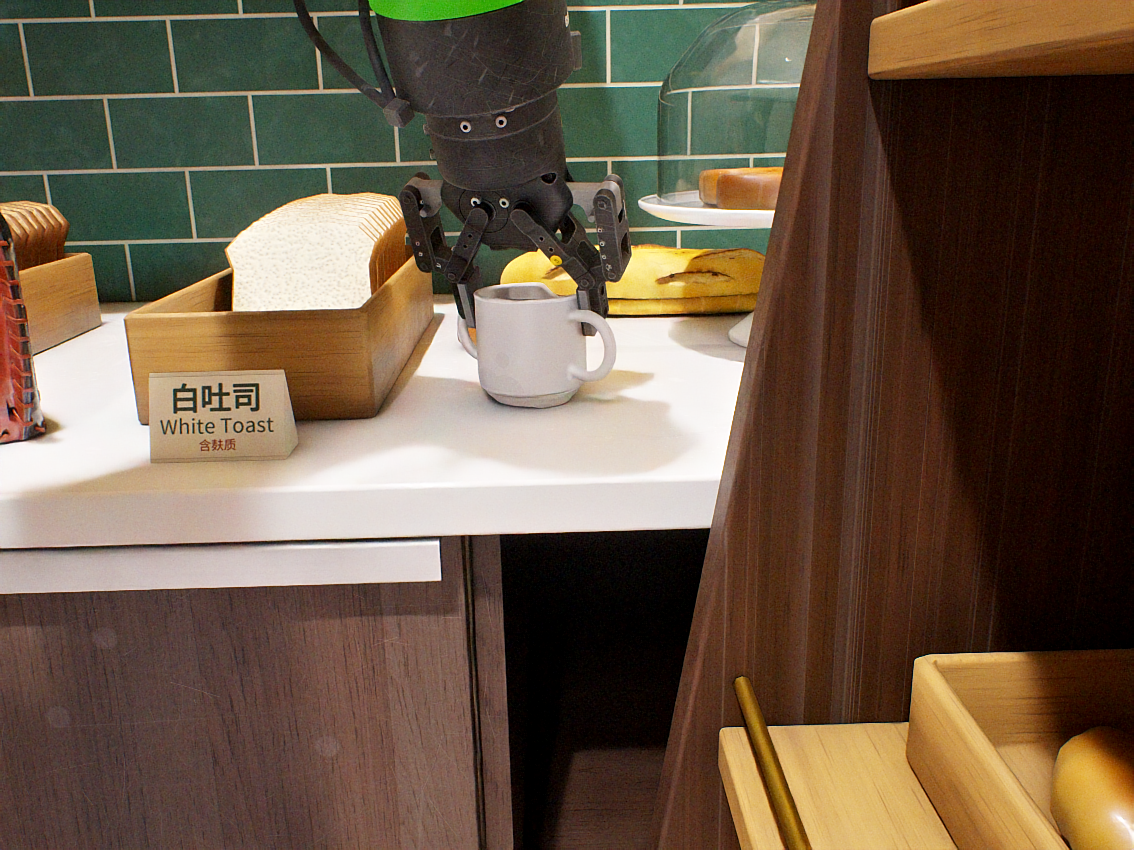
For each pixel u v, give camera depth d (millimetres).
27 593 570
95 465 555
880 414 418
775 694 454
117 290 1101
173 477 533
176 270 1096
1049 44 242
